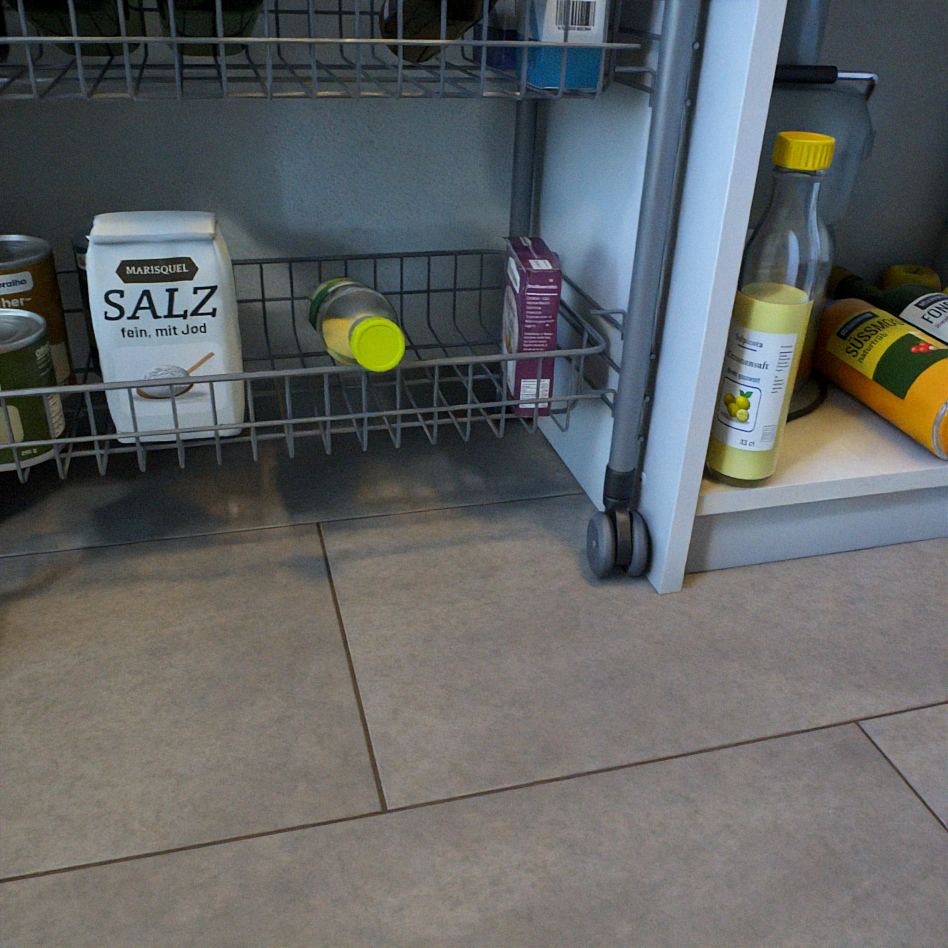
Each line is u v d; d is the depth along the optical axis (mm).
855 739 567
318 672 602
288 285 858
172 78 599
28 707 564
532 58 590
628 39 644
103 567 692
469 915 455
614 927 452
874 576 719
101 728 552
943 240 1001
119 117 752
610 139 690
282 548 722
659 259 599
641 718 577
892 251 997
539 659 621
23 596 658
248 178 802
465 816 507
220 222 814
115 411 620
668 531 663
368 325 564
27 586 668
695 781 534
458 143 835
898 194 963
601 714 579
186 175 788
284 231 833
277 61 763
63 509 758
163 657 608
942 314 816
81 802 504
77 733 547
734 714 583
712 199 559
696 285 589
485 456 865
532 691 594
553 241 828
